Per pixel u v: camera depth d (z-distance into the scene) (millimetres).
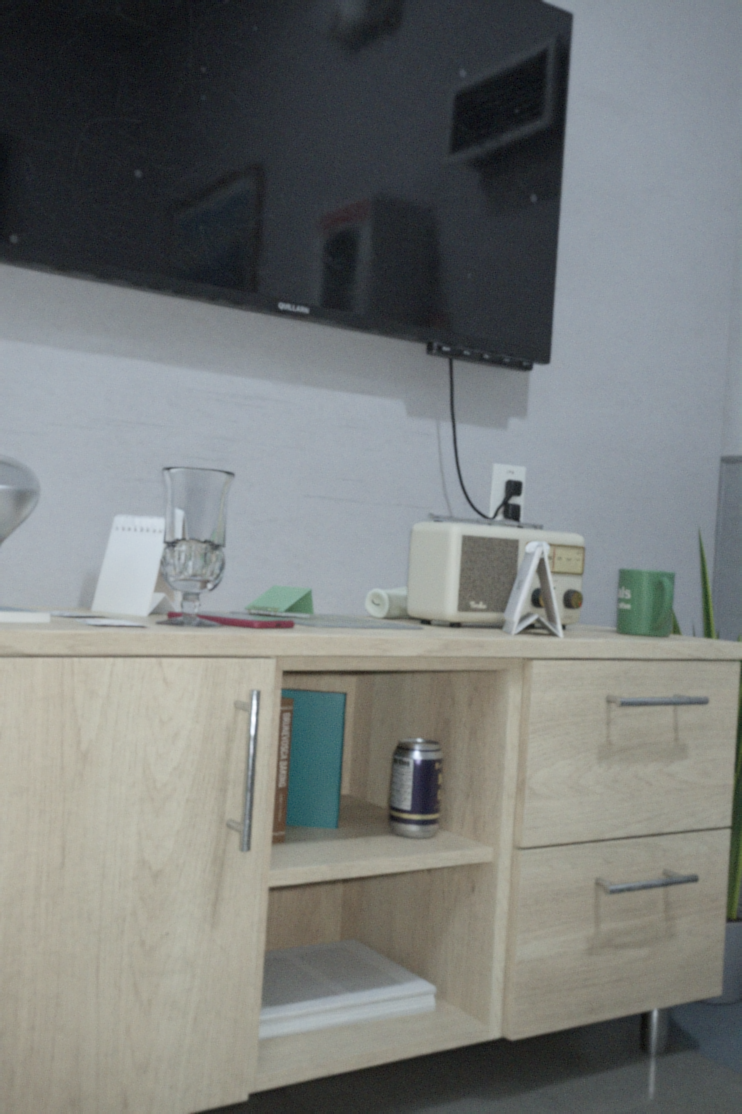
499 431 1995
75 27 1499
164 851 1253
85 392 1600
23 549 1561
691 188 2226
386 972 1615
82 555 1605
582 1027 1835
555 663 1547
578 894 1583
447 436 1936
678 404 2229
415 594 1687
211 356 1699
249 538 1743
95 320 1604
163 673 1244
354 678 1827
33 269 1499
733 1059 1755
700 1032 1848
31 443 1562
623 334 2145
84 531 1606
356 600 1850
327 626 1486
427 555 1671
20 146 1467
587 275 2091
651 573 1746
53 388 1576
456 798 1610
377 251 1758
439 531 1655
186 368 1679
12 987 1170
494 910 1535
